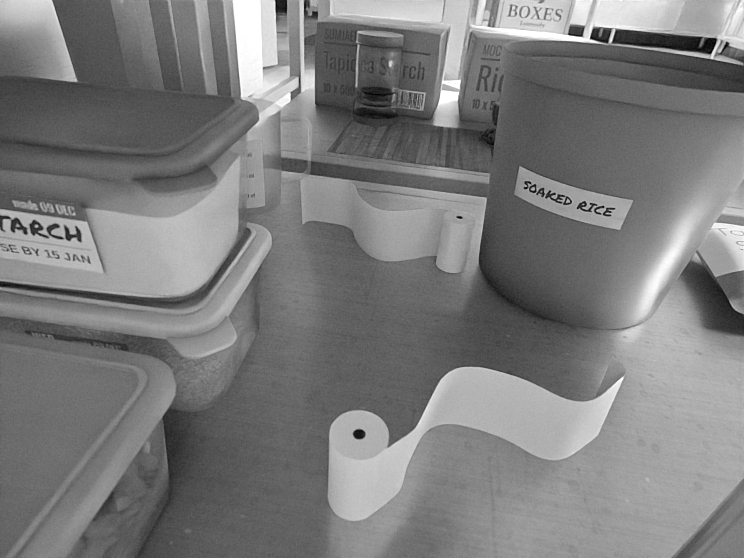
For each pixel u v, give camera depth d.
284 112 1.093
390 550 0.290
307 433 0.357
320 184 0.614
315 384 0.399
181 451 0.336
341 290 0.516
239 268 0.353
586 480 0.341
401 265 0.569
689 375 0.443
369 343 0.447
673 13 4.815
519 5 2.499
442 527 0.304
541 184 0.432
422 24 1.170
